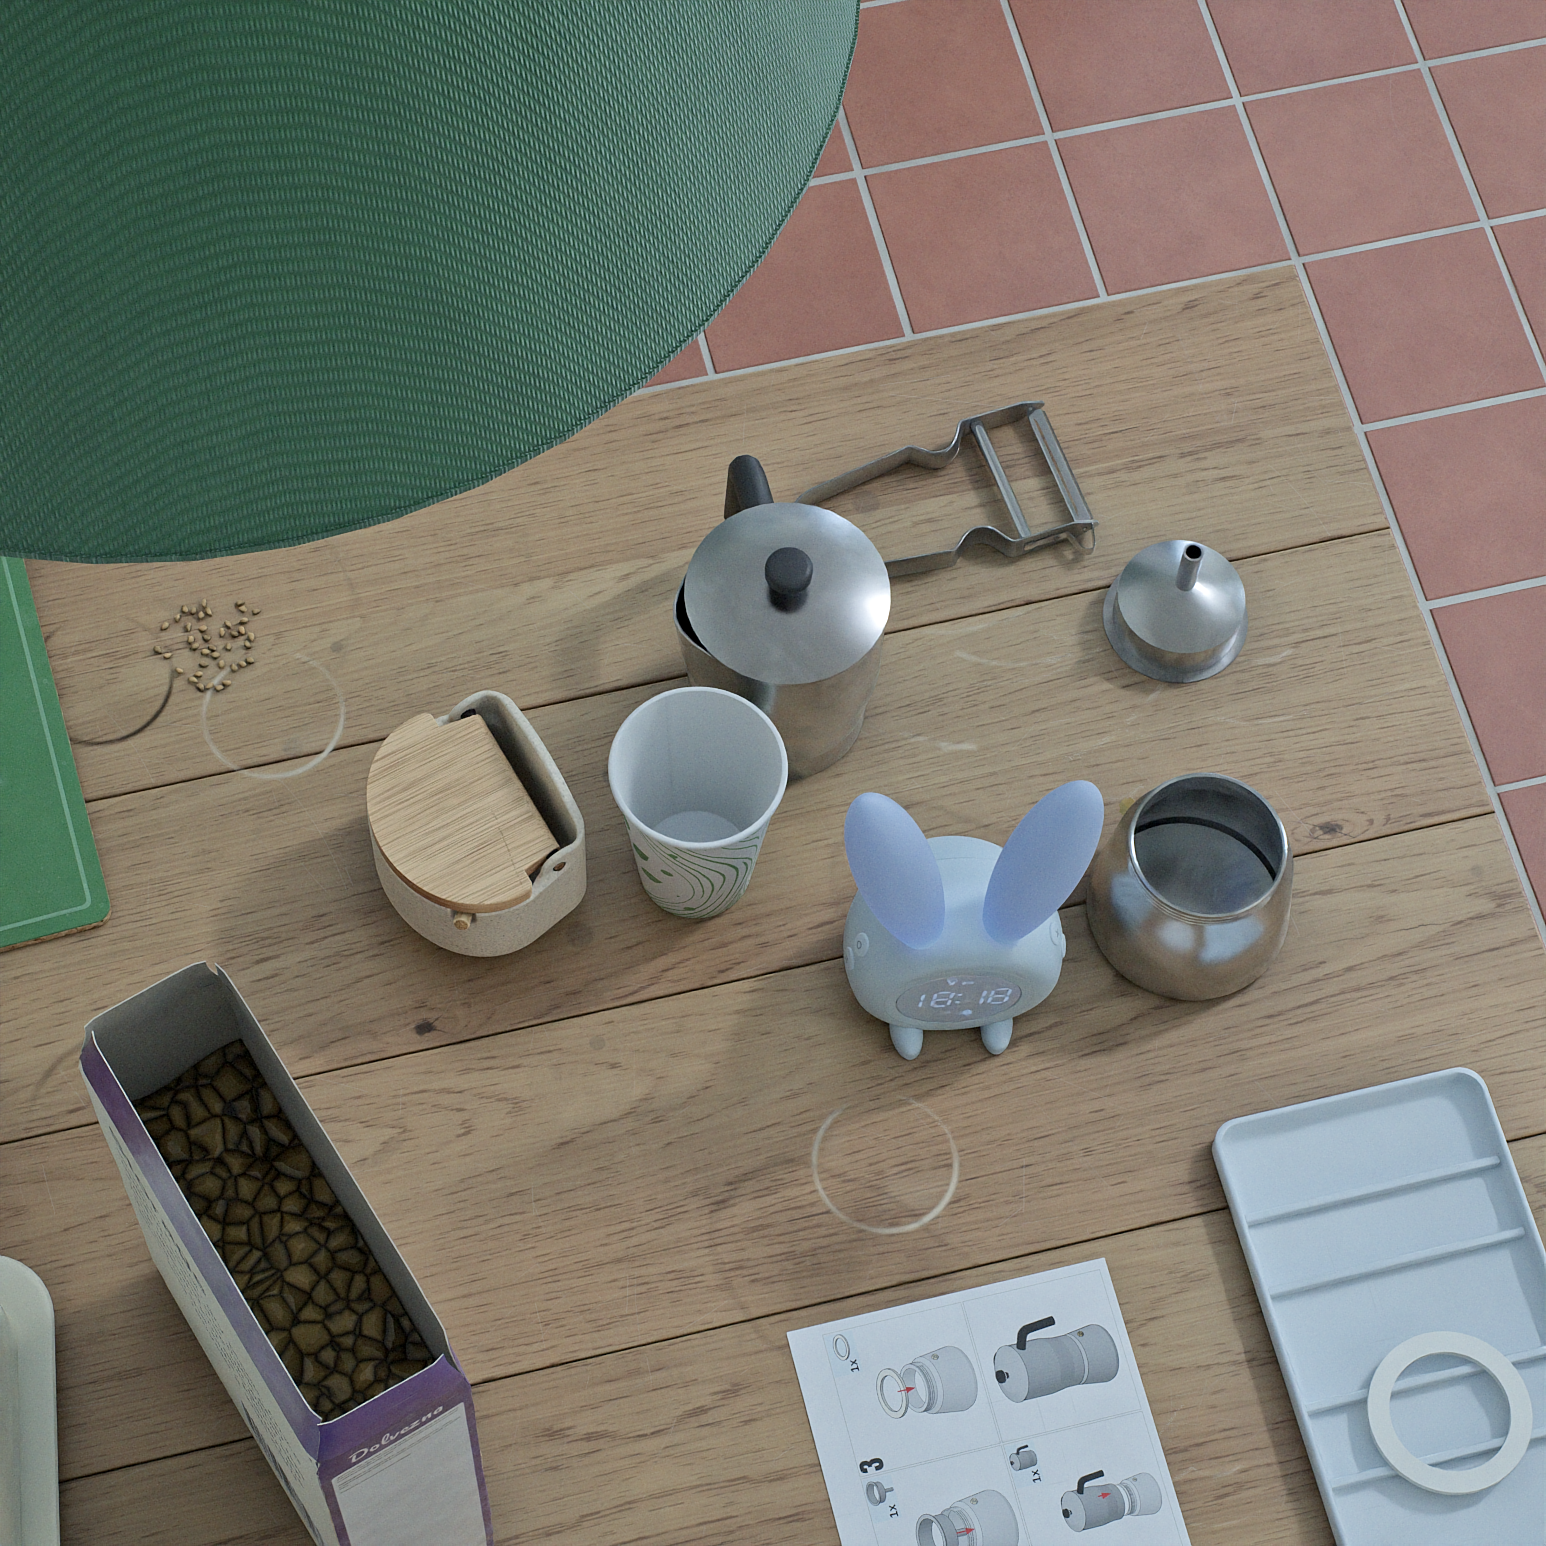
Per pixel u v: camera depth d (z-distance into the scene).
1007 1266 1.655
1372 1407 1.618
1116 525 1.821
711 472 1.827
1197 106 2.849
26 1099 1.674
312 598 1.789
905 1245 1.658
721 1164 1.671
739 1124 1.680
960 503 1.824
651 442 1.833
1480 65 2.872
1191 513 1.826
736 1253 1.653
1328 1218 1.667
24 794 1.732
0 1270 1.624
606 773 1.754
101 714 1.759
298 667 1.773
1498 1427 1.627
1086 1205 1.669
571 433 0.783
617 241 0.760
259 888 1.722
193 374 0.731
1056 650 1.790
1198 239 2.794
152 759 1.749
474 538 1.806
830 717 1.696
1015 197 2.805
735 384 1.849
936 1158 1.676
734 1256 1.653
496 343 0.755
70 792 1.734
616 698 1.771
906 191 2.804
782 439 1.836
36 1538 1.577
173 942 1.709
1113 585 1.805
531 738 1.654
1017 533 1.807
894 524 1.818
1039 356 1.862
